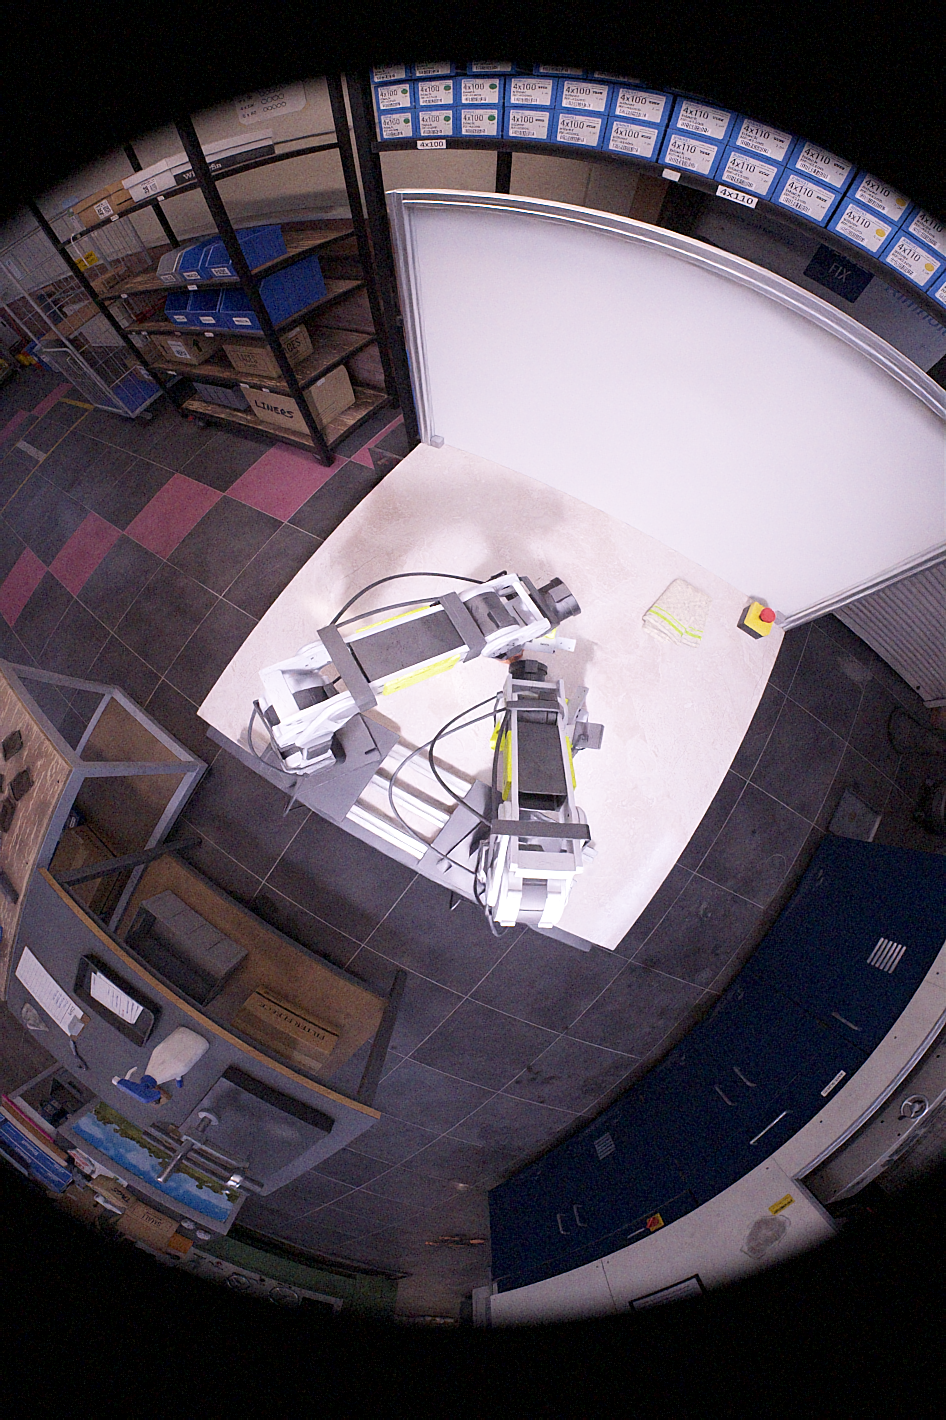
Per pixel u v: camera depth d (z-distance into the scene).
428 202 0.276
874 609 1.404
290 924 1.397
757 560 0.751
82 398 2.008
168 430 1.849
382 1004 1.114
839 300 0.465
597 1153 0.932
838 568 0.611
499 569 0.879
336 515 1.700
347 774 0.767
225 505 1.723
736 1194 0.376
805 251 0.384
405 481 0.923
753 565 0.772
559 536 0.896
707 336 0.369
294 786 0.762
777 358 0.338
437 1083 1.256
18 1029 1.127
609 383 0.549
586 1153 0.966
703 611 0.845
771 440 0.475
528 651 0.847
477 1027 1.320
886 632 1.444
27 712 0.752
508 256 0.366
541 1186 0.894
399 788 0.771
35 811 0.704
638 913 0.752
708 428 0.530
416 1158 1.136
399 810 0.791
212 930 1.122
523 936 1.399
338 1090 0.641
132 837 1.264
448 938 1.397
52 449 1.894
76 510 1.758
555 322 0.469
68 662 1.583
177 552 1.679
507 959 1.381
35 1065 1.063
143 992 0.623
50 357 1.146
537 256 0.351
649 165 0.170
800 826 1.463
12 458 1.923
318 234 0.721
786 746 1.526
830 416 0.366
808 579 0.695
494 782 0.386
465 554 0.886
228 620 1.614
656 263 0.291
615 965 1.371
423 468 0.930
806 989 0.937
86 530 1.725
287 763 0.589
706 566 0.878
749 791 1.494
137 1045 0.555
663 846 0.777
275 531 1.689
